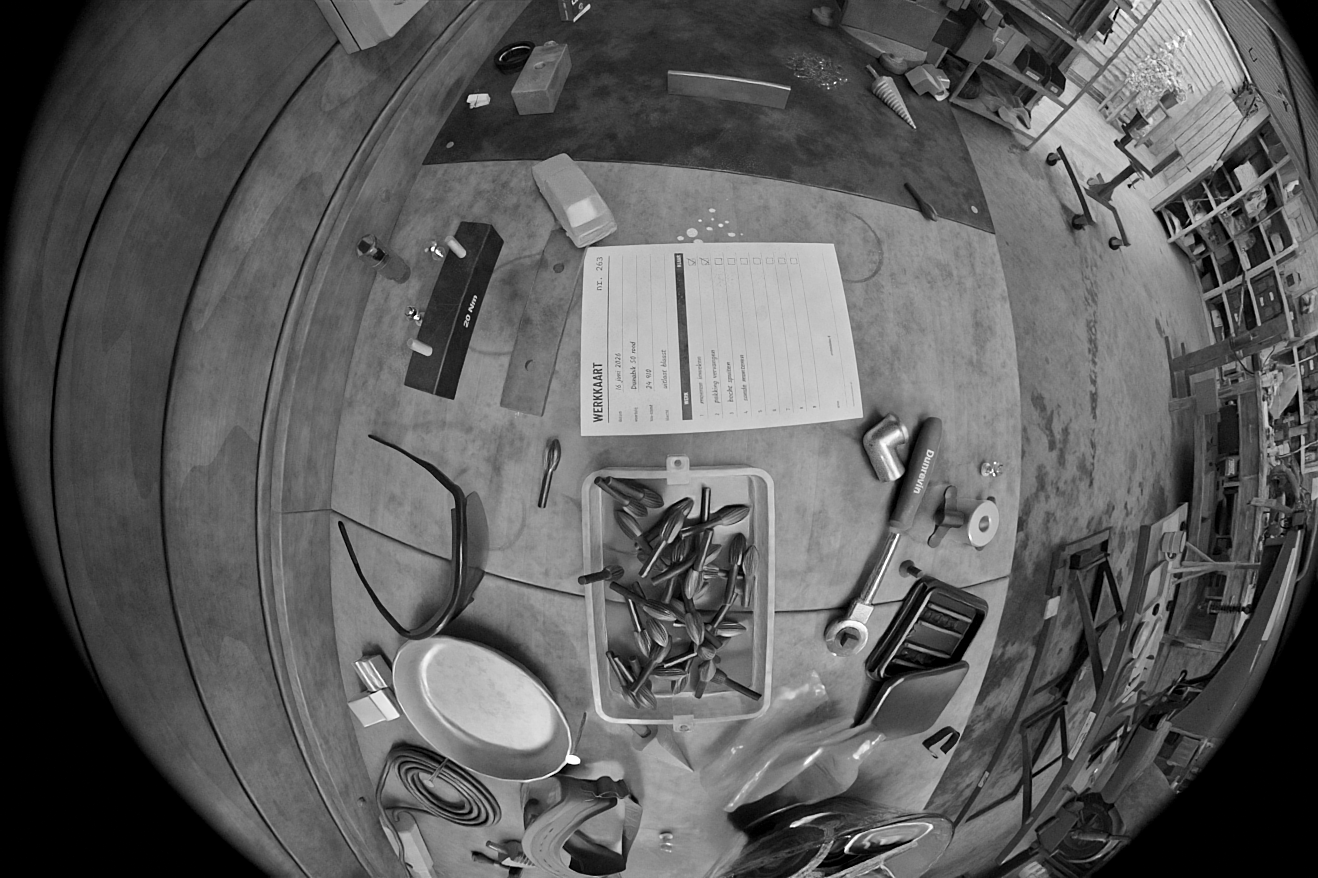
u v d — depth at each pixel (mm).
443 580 221
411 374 238
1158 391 1179
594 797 135
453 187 320
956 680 178
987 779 531
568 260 292
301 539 186
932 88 368
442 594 218
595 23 402
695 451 260
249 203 148
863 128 354
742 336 283
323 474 227
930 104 381
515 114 345
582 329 281
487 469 250
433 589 218
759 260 302
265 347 183
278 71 132
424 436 254
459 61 334
